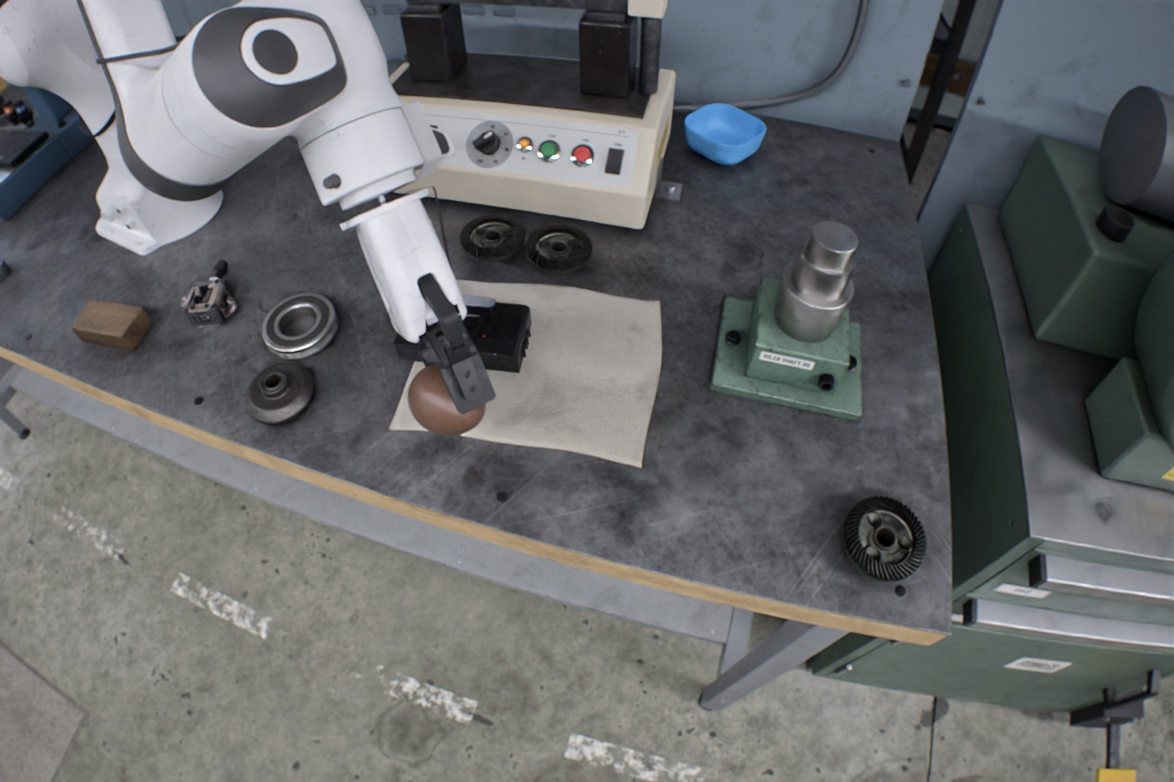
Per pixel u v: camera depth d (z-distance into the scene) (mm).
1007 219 756
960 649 761
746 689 873
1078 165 620
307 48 369
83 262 818
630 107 701
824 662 1003
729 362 588
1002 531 554
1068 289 575
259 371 651
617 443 556
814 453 528
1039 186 665
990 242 760
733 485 519
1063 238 595
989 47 664
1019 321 667
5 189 917
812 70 804
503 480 545
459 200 784
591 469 544
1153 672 632
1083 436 553
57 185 984
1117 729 775
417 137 457
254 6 359
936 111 1626
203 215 830
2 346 723
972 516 633
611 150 685
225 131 357
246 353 669
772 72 831
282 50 355
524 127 719
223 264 741
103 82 634
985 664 782
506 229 729
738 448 541
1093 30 572
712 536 492
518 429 576
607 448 554
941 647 773
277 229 807
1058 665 711
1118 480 511
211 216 841
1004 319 671
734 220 736
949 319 830
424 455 568
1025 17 611
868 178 774
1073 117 670
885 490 496
